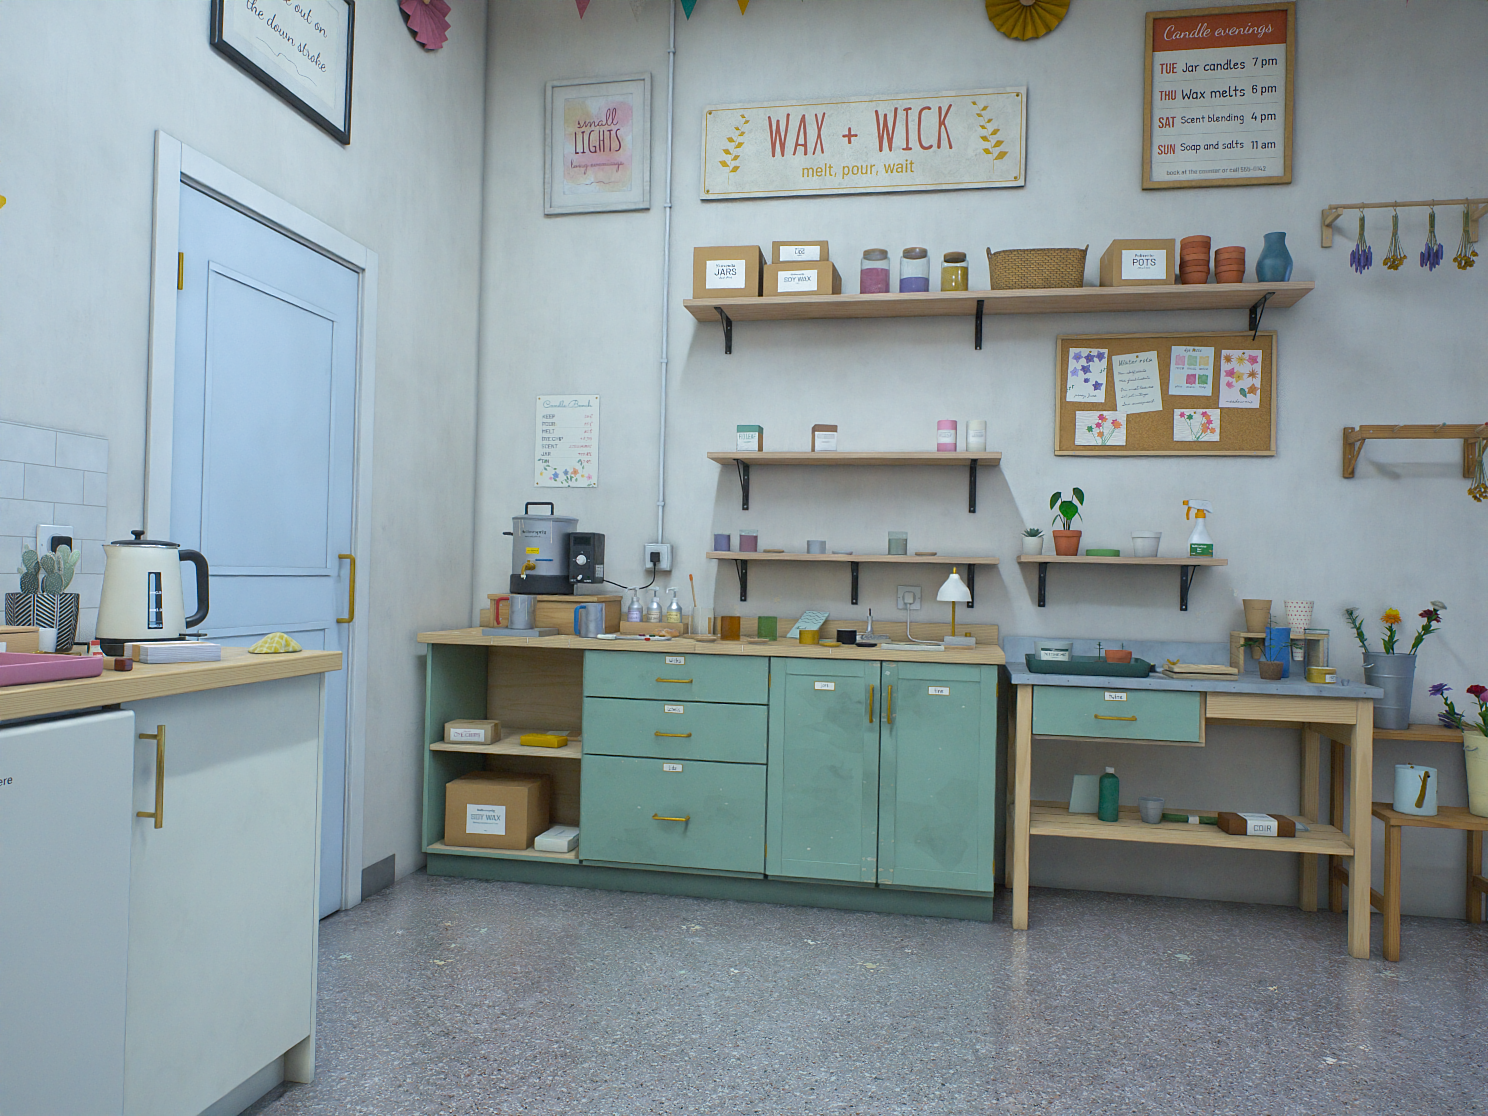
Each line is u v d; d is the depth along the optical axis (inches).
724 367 157.90
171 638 80.76
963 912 133.08
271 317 115.11
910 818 132.20
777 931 126.85
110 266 92.78
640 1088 87.52
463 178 159.06
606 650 140.26
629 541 160.31
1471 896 136.15
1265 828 127.59
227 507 108.71
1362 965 119.89
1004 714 149.29
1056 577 148.23
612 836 139.62
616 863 140.19
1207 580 144.40
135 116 95.26
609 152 161.51
